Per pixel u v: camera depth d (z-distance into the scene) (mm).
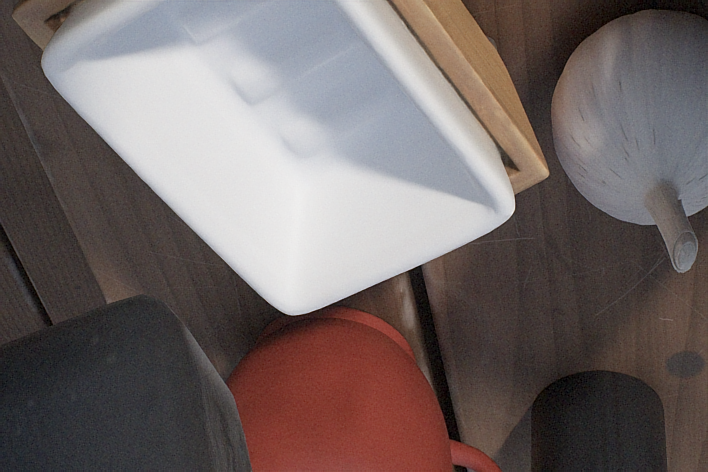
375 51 361
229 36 401
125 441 80
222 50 405
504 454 581
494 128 398
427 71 377
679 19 397
